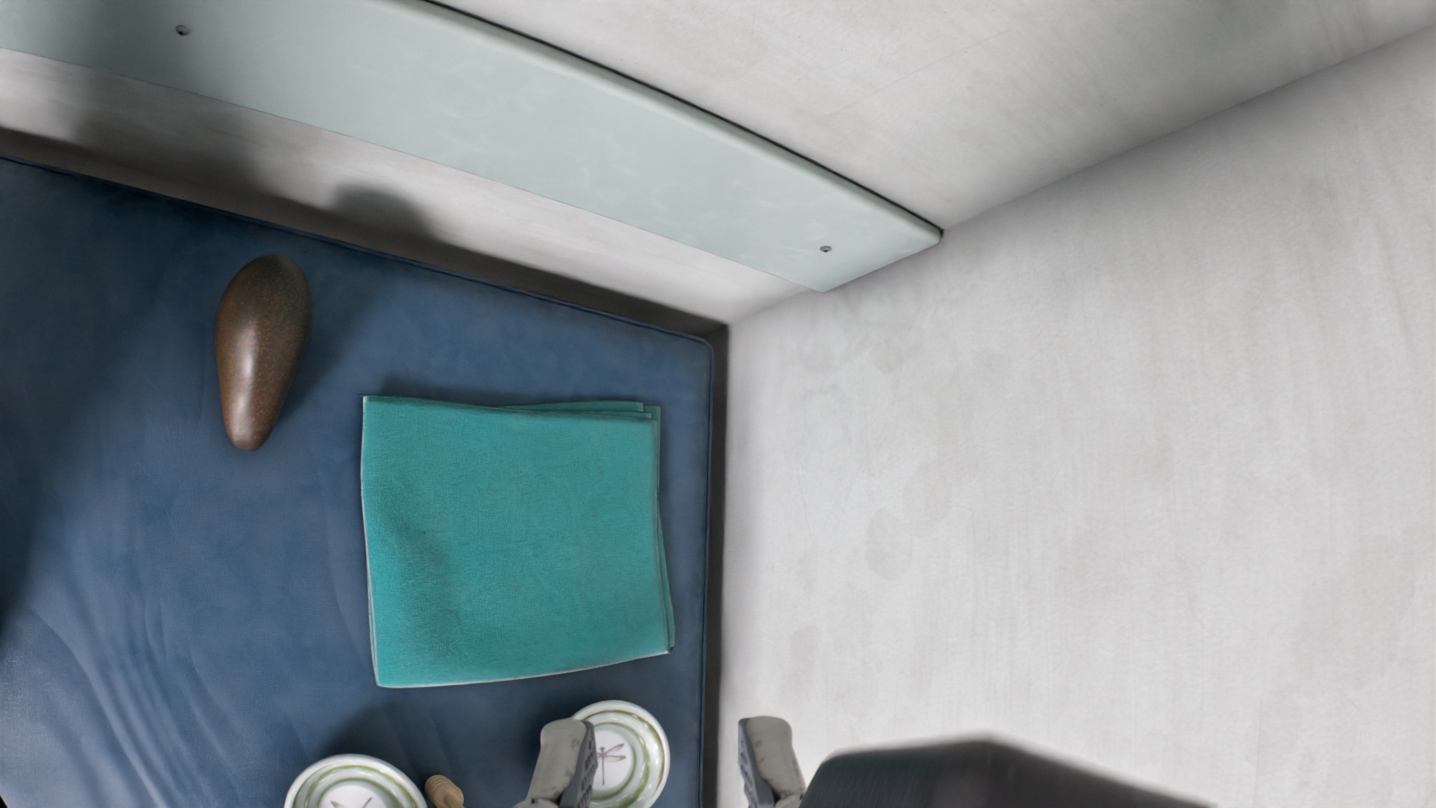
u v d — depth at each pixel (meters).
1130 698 0.312
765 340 0.630
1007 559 0.399
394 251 0.538
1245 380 0.301
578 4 0.300
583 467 0.522
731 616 0.589
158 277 0.363
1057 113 0.356
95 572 0.300
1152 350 0.350
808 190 0.427
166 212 0.375
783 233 0.479
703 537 0.586
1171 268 0.347
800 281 0.550
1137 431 0.349
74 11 0.224
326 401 0.423
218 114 0.350
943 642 0.420
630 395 0.566
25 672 0.249
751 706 0.544
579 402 0.534
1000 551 0.404
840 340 0.555
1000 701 0.376
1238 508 0.291
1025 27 0.297
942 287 0.484
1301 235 0.283
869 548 0.488
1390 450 0.228
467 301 0.502
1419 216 0.225
